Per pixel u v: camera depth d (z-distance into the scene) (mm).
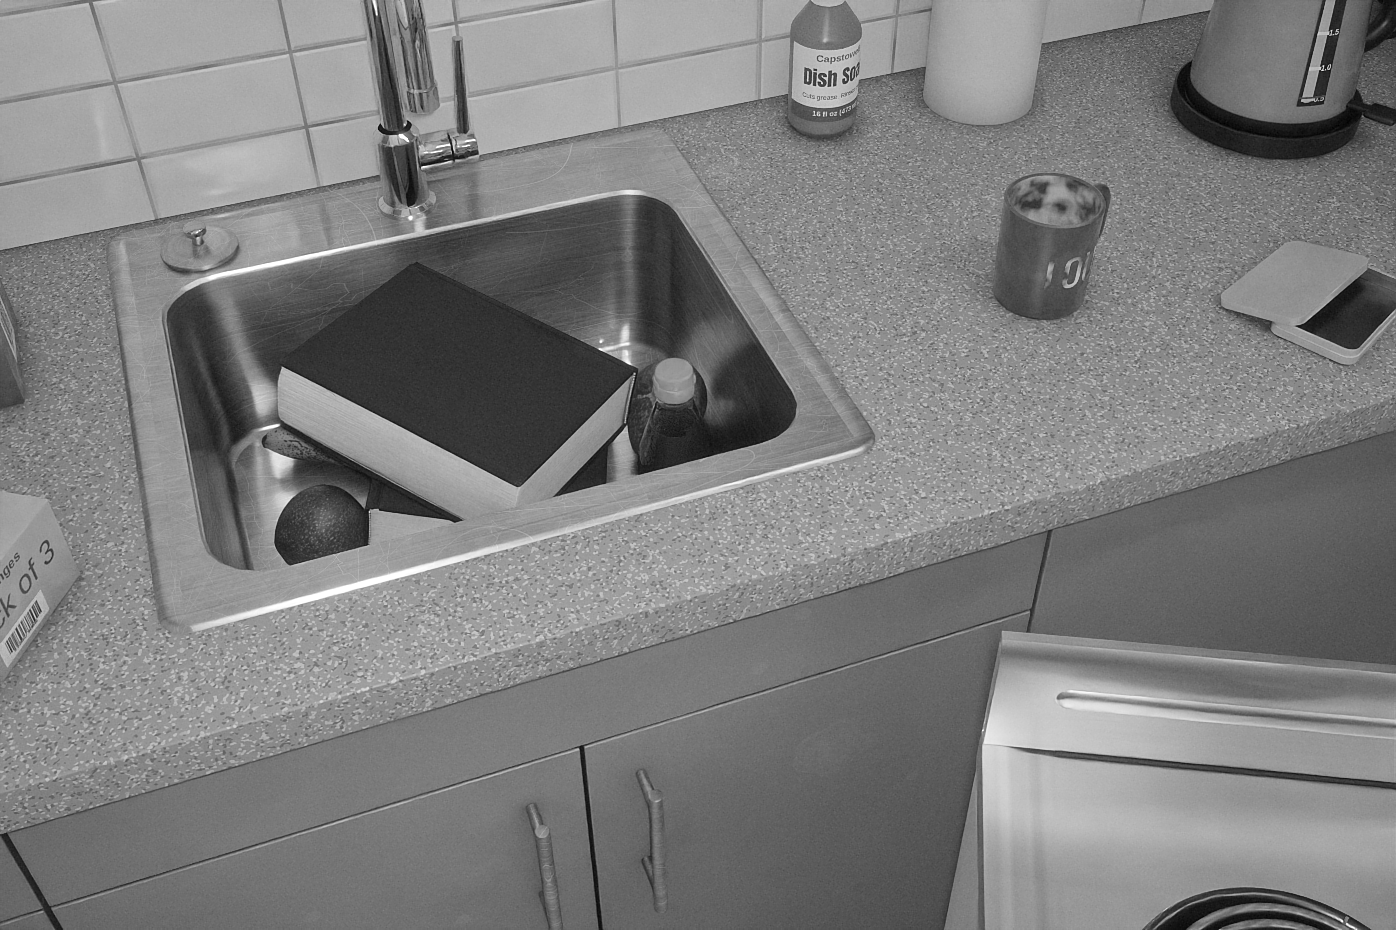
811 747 1284
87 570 1057
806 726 1260
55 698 974
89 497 1111
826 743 1288
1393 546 1414
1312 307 1226
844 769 1326
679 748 1216
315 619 1021
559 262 1425
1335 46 1376
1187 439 1145
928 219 1367
